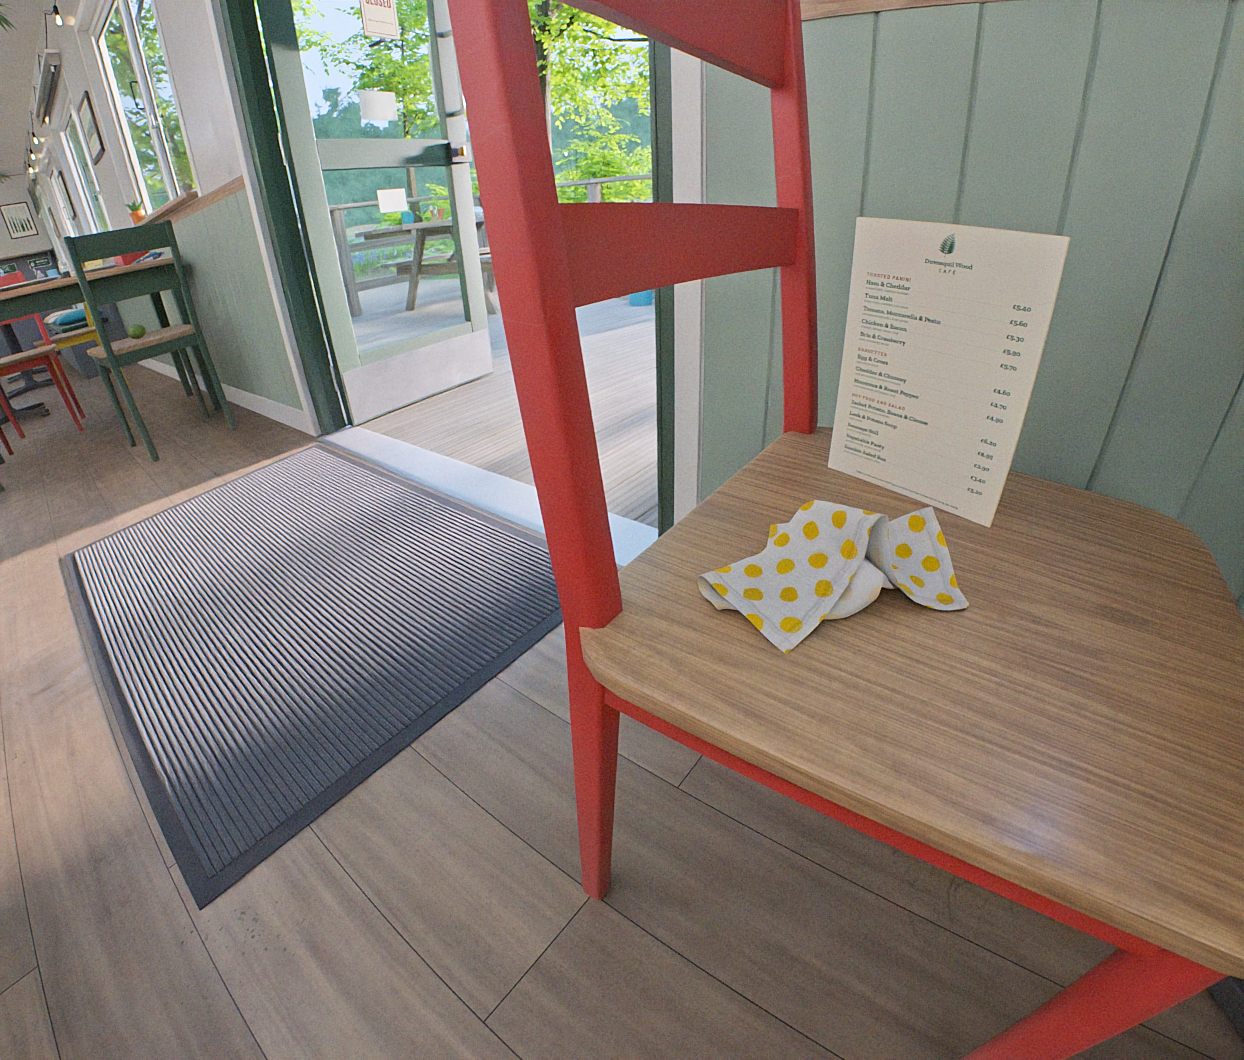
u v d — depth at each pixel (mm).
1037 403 565
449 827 653
